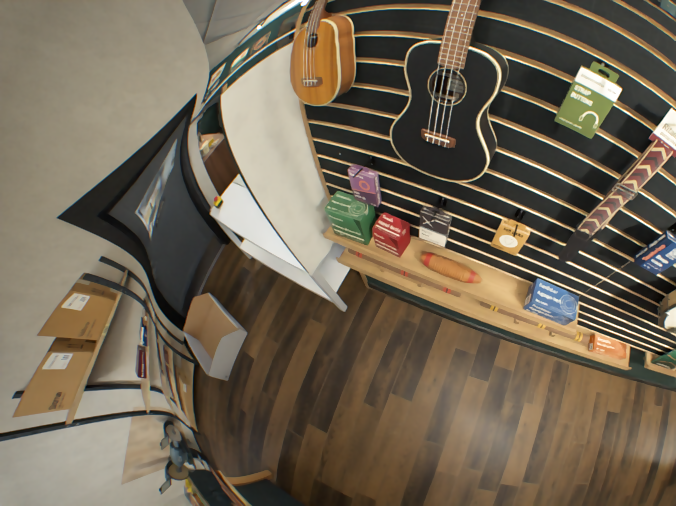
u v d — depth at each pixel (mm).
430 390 1630
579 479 1515
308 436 1261
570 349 1182
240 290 1518
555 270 920
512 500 1371
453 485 1359
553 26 275
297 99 521
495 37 325
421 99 387
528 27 299
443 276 975
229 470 678
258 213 1123
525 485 1442
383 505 1174
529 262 924
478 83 340
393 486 1265
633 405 1885
